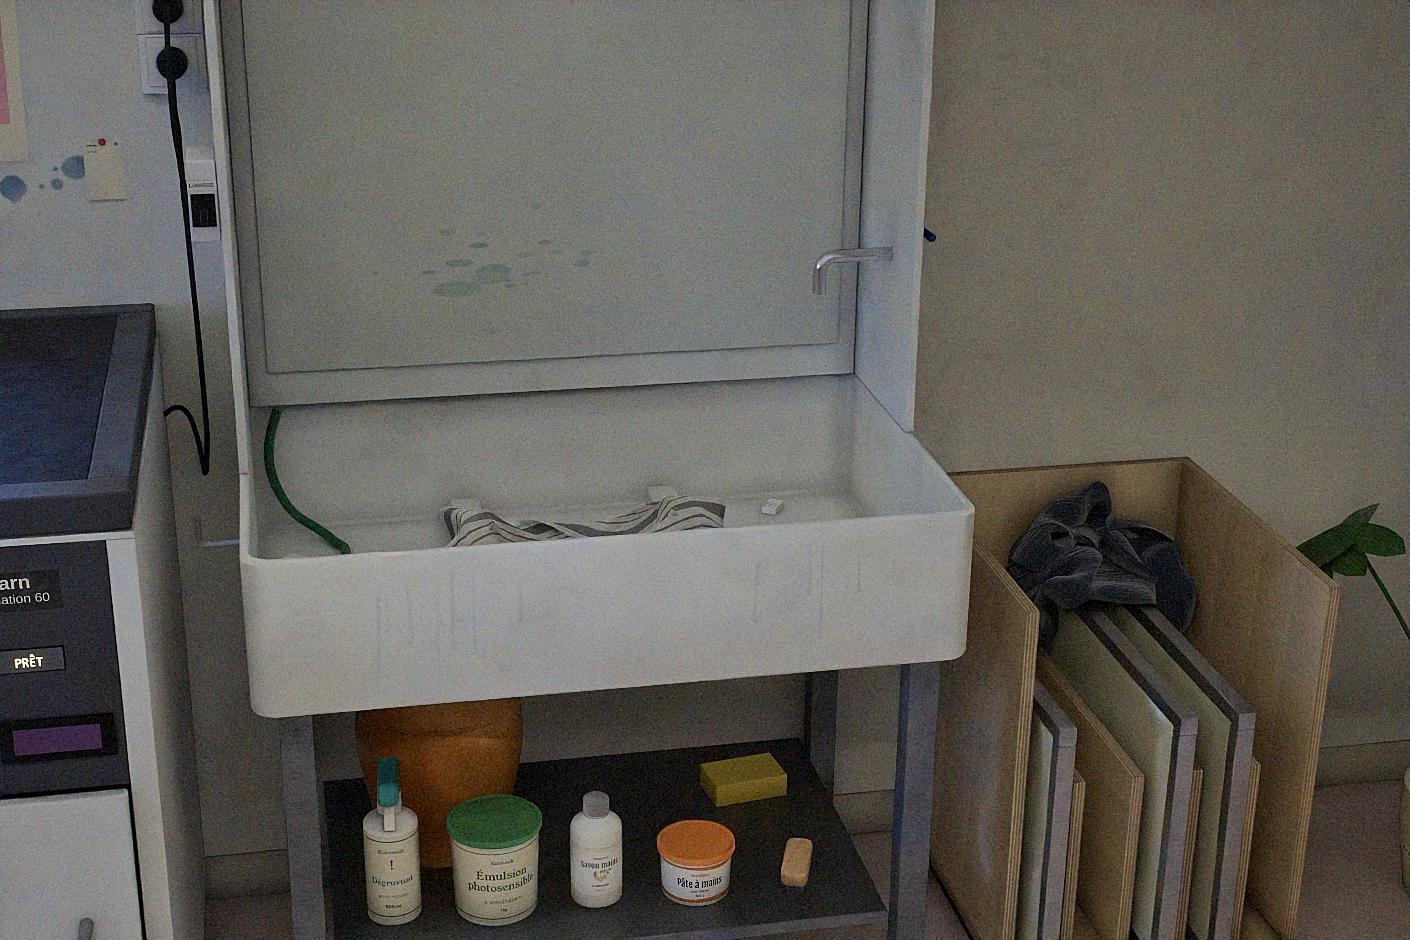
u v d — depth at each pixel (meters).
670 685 3.170
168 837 2.377
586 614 2.450
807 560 2.484
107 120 2.696
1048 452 3.158
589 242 2.830
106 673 2.224
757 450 3.021
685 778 3.058
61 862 2.274
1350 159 3.084
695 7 2.744
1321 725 2.829
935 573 2.527
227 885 3.129
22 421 2.354
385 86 2.698
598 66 2.745
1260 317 3.149
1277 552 2.889
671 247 2.857
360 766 3.111
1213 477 3.234
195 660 2.994
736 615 2.491
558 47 2.725
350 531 2.905
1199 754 2.872
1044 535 3.069
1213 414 3.193
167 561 2.672
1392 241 3.148
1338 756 3.472
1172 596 3.161
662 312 2.889
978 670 2.876
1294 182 3.078
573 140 2.774
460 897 2.704
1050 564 3.068
